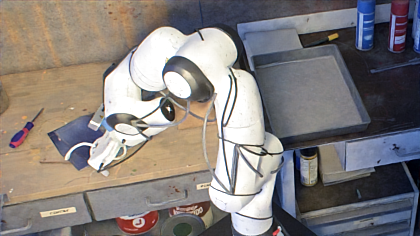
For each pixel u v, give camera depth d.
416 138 2.373
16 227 2.176
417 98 2.389
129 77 1.882
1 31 2.323
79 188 2.090
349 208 2.607
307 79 2.442
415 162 3.173
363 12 2.461
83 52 2.457
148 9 2.408
